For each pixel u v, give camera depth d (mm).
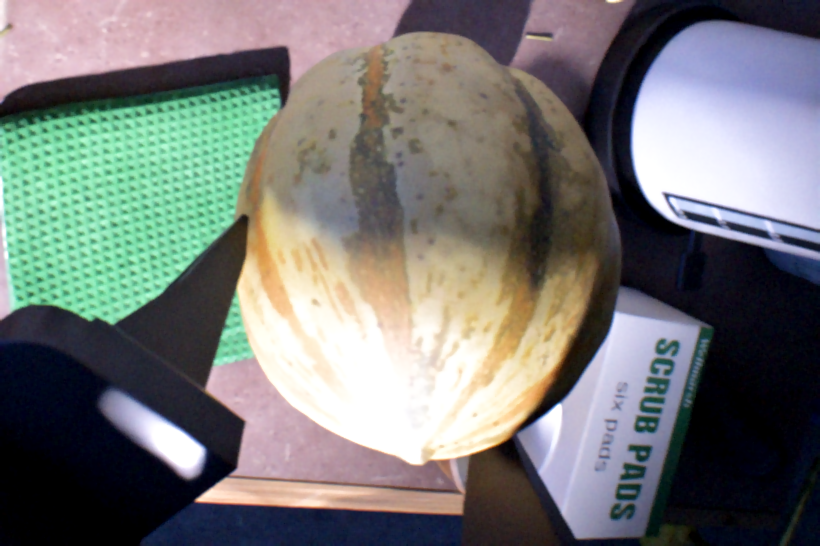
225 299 128
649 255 599
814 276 618
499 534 158
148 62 413
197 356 110
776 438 630
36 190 382
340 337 137
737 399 663
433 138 143
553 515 155
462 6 500
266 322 151
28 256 382
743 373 664
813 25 662
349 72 167
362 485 500
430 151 141
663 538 1501
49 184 384
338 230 137
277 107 433
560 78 542
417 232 134
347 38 465
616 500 503
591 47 552
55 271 390
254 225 158
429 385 135
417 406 136
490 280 133
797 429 706
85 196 393
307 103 162
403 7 480
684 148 498
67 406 79
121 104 399
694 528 1494
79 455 82
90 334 79
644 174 531
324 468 486
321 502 487
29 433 81
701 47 518
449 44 169
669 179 513
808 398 709
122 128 397
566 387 153
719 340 645
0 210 385
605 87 544
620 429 499
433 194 136
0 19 379
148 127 403
